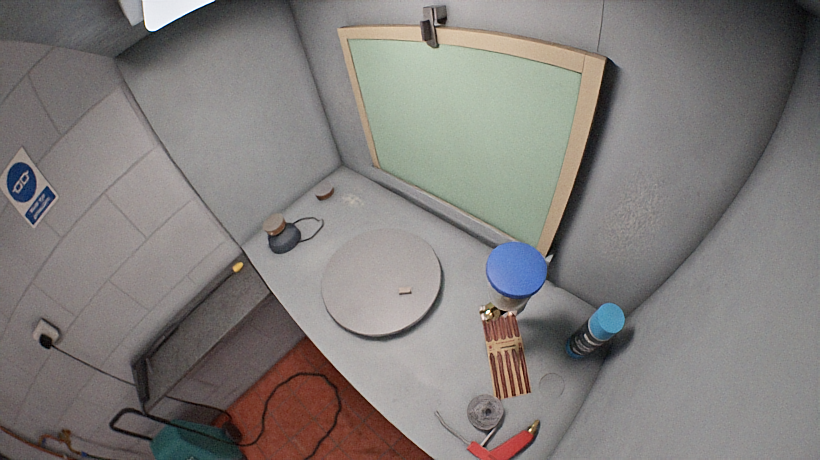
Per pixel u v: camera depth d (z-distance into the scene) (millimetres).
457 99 533
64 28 81
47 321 411
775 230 127
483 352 637
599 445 294
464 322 698
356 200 1055
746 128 181
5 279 254
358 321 696
